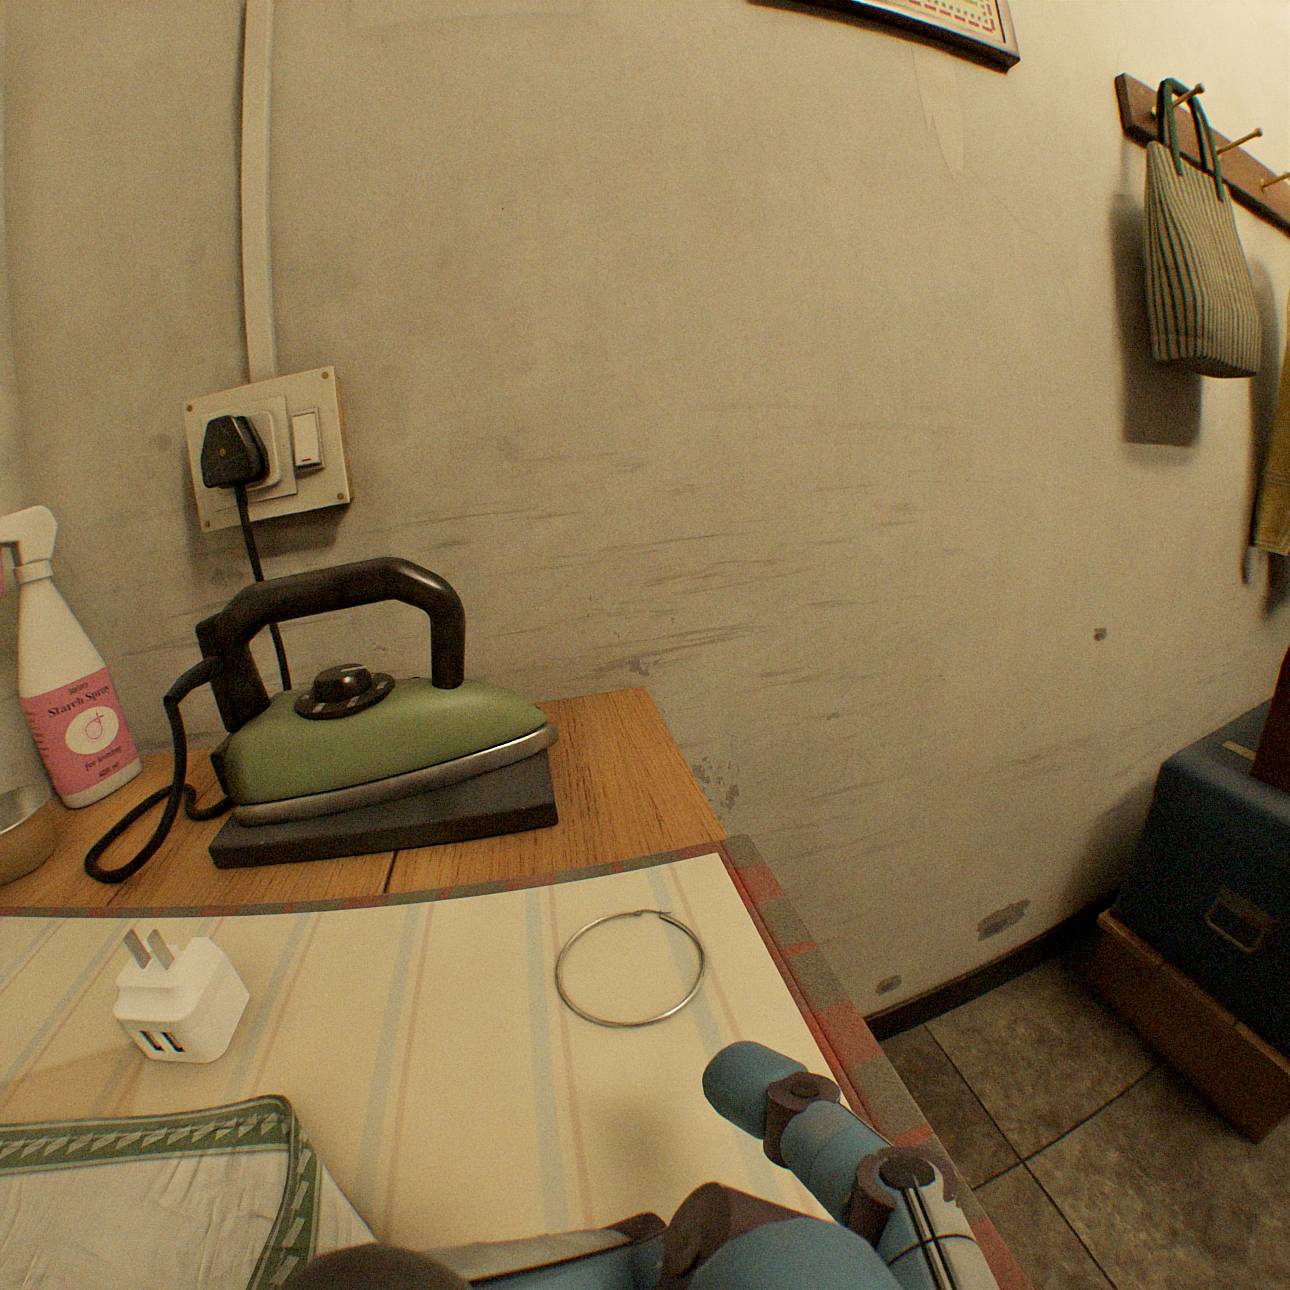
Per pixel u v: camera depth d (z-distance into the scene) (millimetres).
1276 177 501
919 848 704
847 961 743
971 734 667
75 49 243
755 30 383
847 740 620
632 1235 51
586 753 406
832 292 479
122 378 358
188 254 344
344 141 349
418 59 338
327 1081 147
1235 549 739
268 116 319
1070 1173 507
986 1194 521
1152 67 456
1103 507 625
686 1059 161
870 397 516
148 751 451
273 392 377
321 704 320
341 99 335
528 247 416
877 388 515
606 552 505
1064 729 717
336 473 408
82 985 164
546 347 445
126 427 371
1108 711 737
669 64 383
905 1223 53
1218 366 508
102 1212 81
